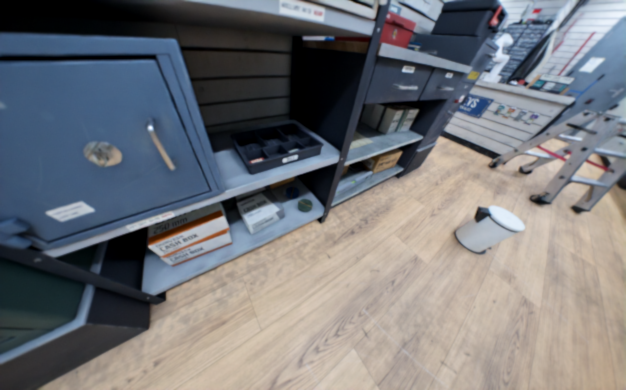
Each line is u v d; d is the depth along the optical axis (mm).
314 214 905
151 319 570
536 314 669
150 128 237
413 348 570
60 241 285
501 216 771
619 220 1235
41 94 176
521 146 1502
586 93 2676
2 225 217
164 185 339
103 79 199
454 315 658
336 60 564
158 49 211
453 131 2220
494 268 833
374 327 617
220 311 618
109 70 197
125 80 212
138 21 421
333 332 598
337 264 809
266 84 740
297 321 618
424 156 1425
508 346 580
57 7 250
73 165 234
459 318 650
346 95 582
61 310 324
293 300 674
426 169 1581
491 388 493
